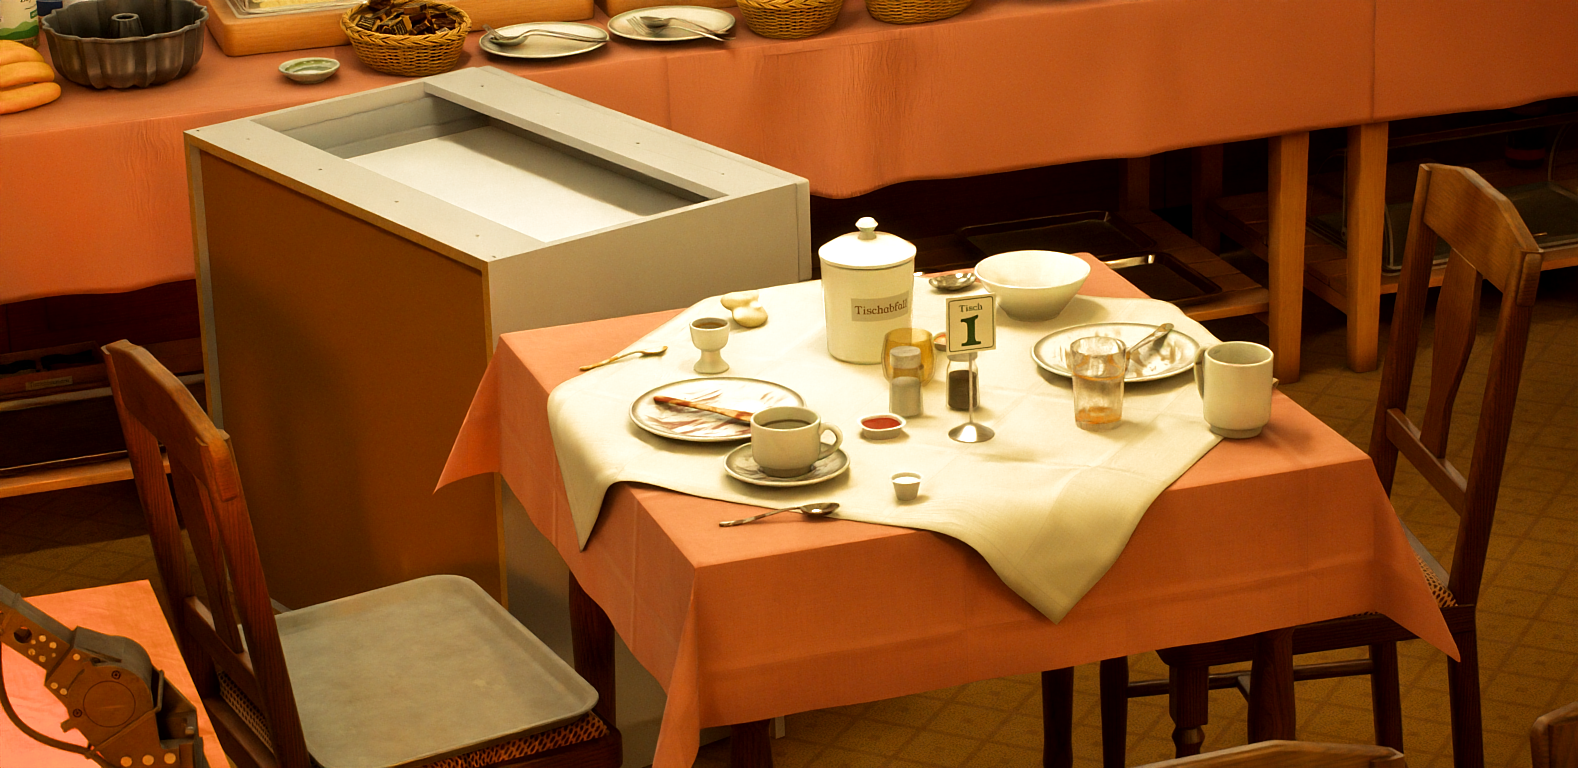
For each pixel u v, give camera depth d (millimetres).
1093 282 4888
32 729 3312
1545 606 5707
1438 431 4734
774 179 5119
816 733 5362
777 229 5104
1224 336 6880
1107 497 4180
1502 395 4553
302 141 5507
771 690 4112
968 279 4883
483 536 5028
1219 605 4269
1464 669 4673
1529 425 6418
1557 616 5671
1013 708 5422
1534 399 6533
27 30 6106
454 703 4363
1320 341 6840
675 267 5012
